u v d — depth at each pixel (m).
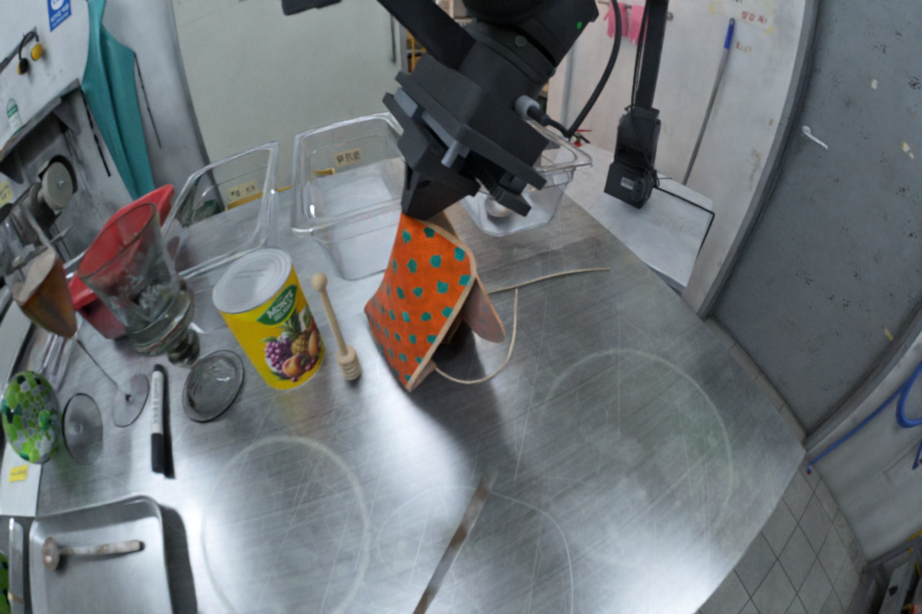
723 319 1.416
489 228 0.464
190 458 0.229
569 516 0.218
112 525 0.158
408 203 0.203
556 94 1.924
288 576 0.179
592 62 1.604
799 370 1.011
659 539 0.196
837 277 0.777
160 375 0.275
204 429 0.252
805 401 0.982
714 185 1.194
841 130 0.603
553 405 0.283
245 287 0.236
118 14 0.582
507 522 0.218
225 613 0.147
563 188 0.721
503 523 0.217
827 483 0.766
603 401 0.284
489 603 0.177
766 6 0.627
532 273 0.400
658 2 0.401
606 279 0.394
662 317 0.351
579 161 0.831
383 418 0.275
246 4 0.895
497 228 0.464
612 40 1.411
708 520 0.198
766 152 0.902
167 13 0.718
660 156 1.430
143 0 0.627
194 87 0.986
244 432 0.256
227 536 0.190
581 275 0.398
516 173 0.170
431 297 0.233
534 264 0.412
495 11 0.126
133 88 0.822
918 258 0.385
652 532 0.201
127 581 0.129
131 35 0.686
